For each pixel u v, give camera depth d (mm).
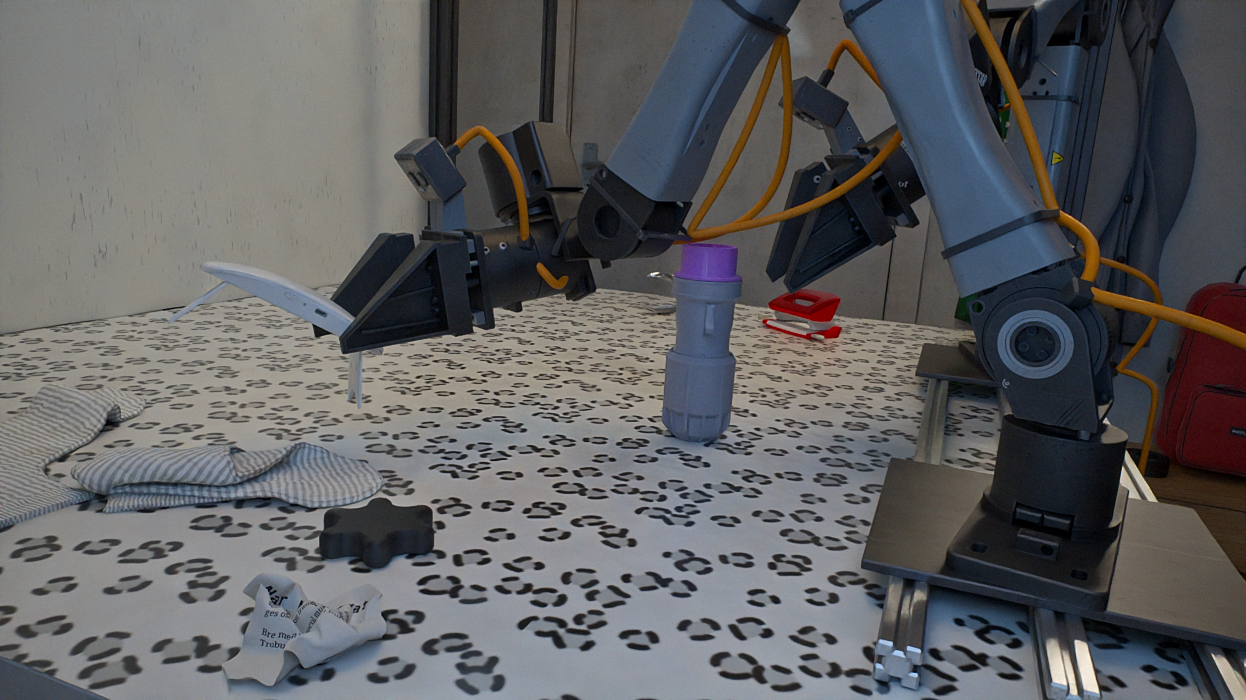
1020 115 511
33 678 358
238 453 566
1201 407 1698
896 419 818
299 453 595
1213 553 481
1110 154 1740
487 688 362
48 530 483
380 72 1497
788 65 598
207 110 1166
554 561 482
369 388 818
